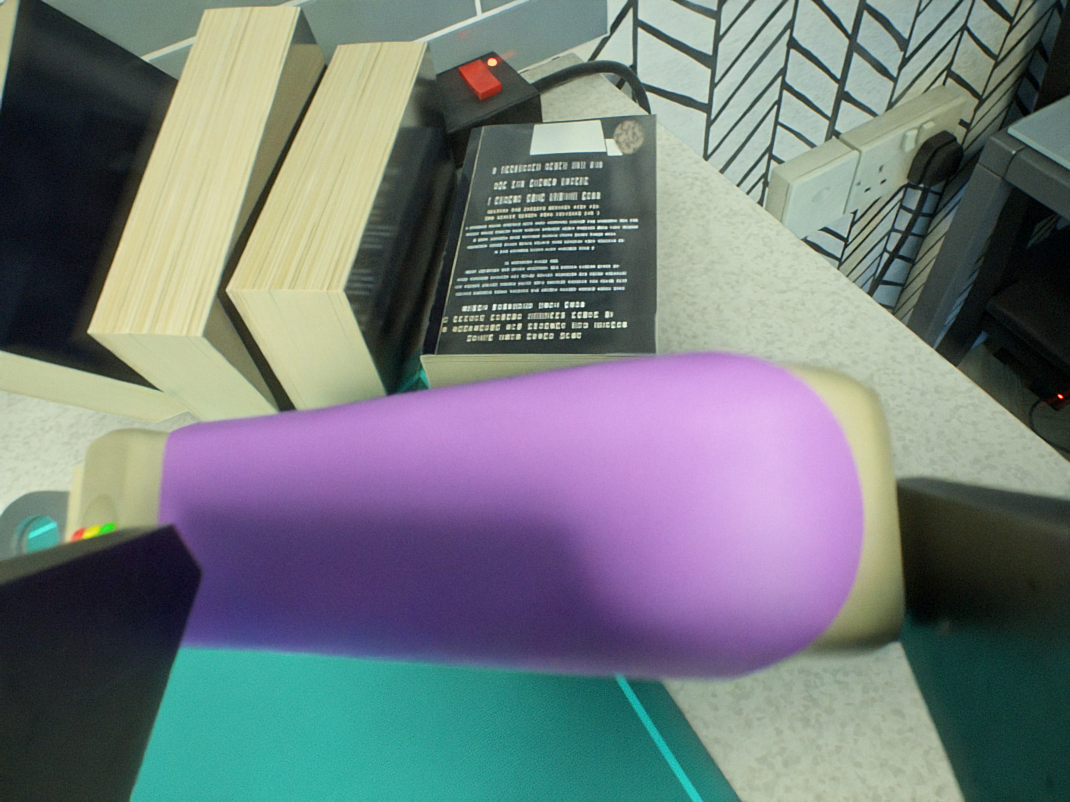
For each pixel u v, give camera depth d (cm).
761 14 64.5
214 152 33.2
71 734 7.3
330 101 37.4
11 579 6.6
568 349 35.1
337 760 30.5
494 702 31.2
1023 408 140.4
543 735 30.3
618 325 35.6
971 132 95.5
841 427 6.8
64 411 42.0
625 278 37.2
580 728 30.3
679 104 66.7
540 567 7.5
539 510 7.6
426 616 8.2
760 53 67.5
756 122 73.5
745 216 45.8
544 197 41.2
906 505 8.5
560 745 30.1
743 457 6.7
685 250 44.7
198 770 30.7
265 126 33.6
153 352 31.3
